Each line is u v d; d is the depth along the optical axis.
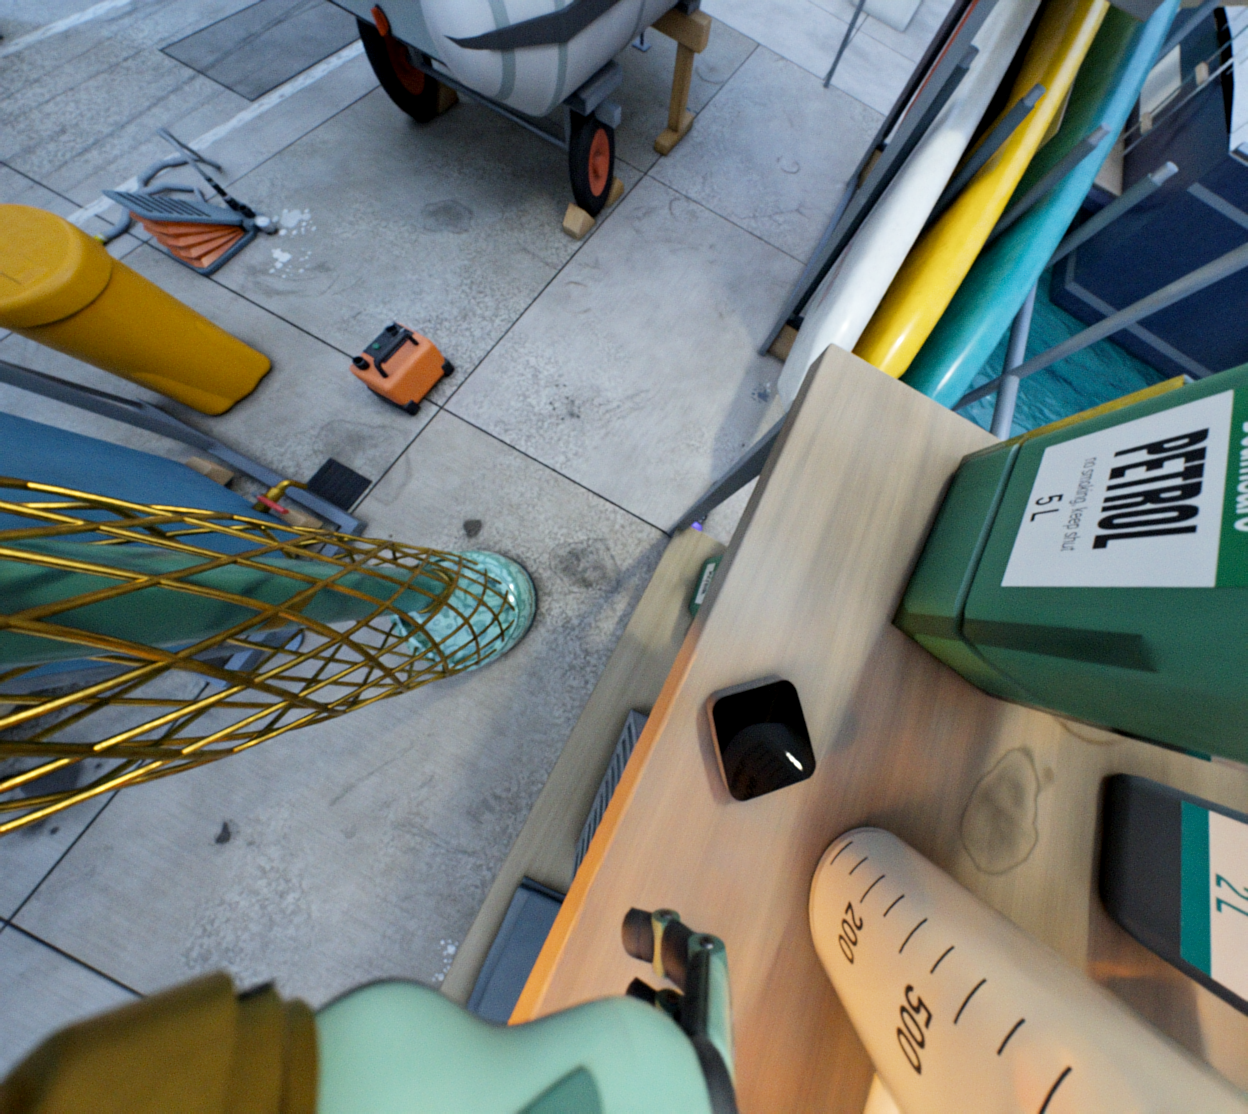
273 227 1.153
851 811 0.196
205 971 0.714
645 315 1.321
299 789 0.813
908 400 0.281
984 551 0.195
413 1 0.802
